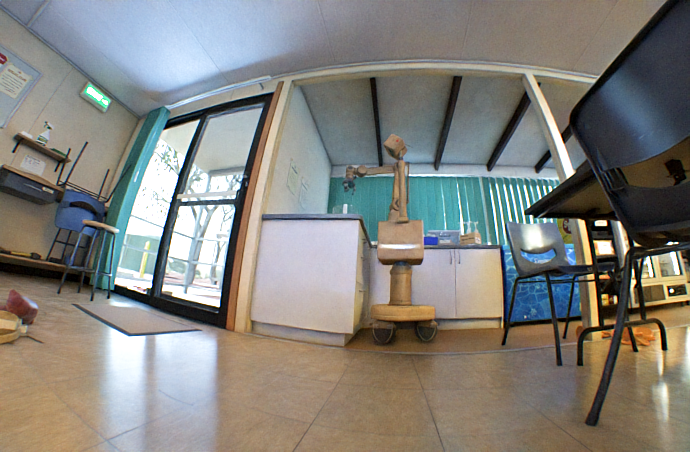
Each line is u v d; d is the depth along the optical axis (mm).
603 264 822
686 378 329
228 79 2089
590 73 1460
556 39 1296
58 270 1565
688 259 351
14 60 993
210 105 2178
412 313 1445
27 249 1282
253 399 528
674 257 1574
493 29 1391
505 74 1678
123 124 2284
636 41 247
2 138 1034
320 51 1814
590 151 479
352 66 1944
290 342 1296
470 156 3085
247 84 1993
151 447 249
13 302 376
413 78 2066
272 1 1350
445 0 1263
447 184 3147
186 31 1498
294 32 1626
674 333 709
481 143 2798
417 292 2164
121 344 651
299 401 559
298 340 1382
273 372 766
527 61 1576
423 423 453
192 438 308
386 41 1678
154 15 1292
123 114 2258
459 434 388
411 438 393
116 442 228
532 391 537
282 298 1441
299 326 1367
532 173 3019
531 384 590
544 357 849
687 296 1369
